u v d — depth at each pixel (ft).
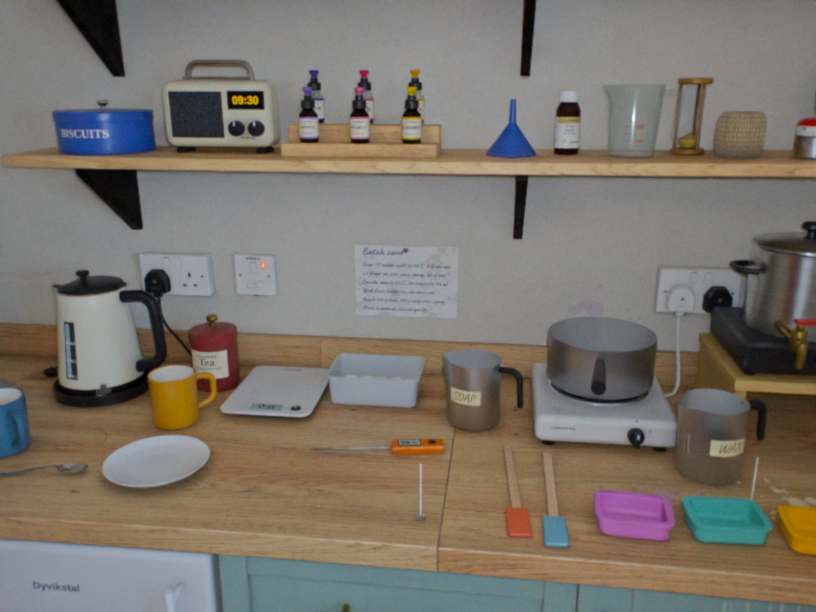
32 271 5.270
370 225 4.840
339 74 4.577
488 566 3.185
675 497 3.569
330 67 4.571
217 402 4.620
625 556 3.135
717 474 3.648
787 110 4.306
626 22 4.277
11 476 3.791
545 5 4.306
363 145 4.117
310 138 4.175
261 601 3.518
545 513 3.439
